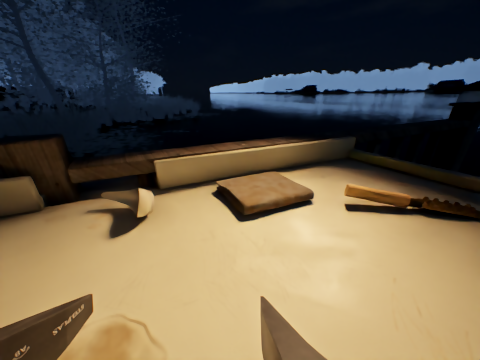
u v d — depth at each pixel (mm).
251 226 367
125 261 293
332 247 314
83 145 6844
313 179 558
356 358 185
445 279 260
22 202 407
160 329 208
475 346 195
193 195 480
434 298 237
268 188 450
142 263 289
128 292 247
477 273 269
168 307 229
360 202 440
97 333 206
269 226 366
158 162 483
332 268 277
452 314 221
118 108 12480
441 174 522
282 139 700
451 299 236
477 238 331
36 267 286
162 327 210
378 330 206
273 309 94
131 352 191
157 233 351
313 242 325
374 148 882
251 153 571
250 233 348
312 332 204
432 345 195
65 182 458
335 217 389
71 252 312
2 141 410
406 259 290
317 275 267
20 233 357
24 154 415
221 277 266
